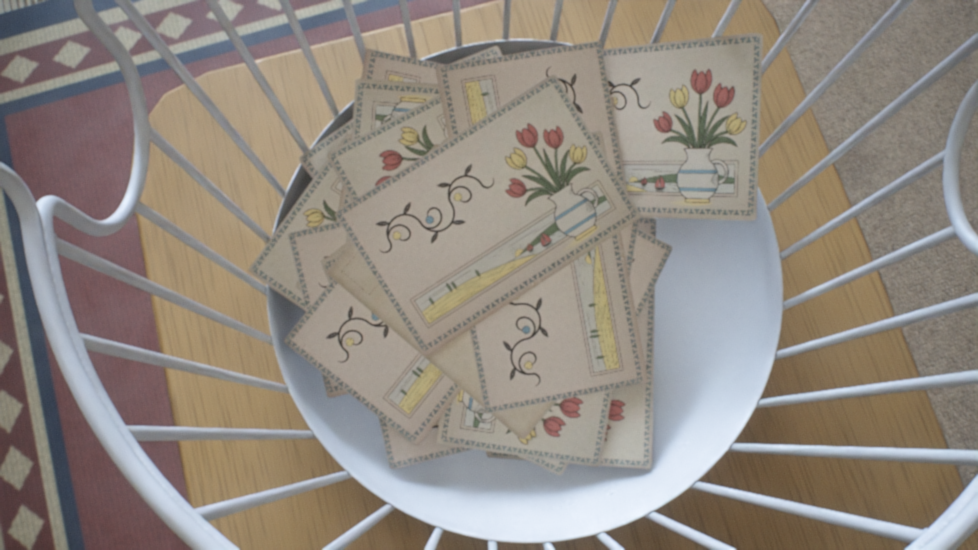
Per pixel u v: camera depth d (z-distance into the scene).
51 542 0.824
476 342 0.412
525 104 0.410
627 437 0.420
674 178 0.402
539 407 0.416
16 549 0.822
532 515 0.411
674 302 0.450
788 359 0.448
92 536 0.826
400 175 0.407
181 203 0.467
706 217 0.395
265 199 0.468
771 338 0.409
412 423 0.412
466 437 0.414
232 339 0.448
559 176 0.412
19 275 0.892
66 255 0.221
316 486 0.320
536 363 0.415
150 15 0.972
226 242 0.462
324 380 0.410
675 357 0.442
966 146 0.943
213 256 0.338
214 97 0.484
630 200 0.415
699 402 0.431
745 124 0.377
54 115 0.939
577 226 0.414
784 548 0.423
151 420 0.855
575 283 0.415
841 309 0.455
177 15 0.972
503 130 0.410
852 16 0.983
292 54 0.491
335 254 0.407
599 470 0.426
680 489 0.387
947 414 0.867
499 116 0.409
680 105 0.395
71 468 0.842
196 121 0.480
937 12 0.986
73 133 0.934
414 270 0.409
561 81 0.413
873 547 0.424
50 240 0.210
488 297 0.412
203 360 0.445
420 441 0.412
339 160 0.405
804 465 0.434
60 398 0.860
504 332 0.413
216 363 0.445
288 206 0.425
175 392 0.441
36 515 0.830
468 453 0.429
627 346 0.418
